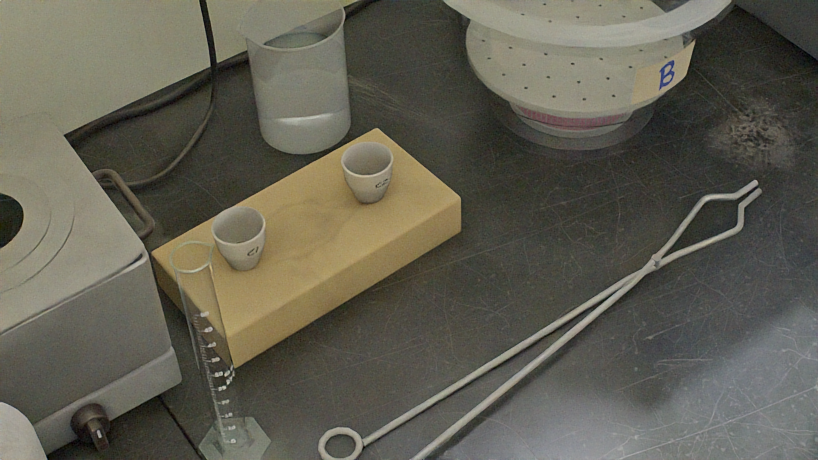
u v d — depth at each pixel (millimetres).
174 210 1075
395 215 1000
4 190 877
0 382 812
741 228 1022
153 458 893
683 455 871
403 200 1012
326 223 998
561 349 947
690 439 881
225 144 1133
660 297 978
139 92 1189
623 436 887
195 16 1176
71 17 1091
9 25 1056
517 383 926
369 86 1181
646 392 913
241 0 1198
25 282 816
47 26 1081
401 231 988
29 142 918
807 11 1129
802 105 1135
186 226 1060
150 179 1095
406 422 906
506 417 905
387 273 1004
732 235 1020
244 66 1213
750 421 888
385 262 994
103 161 1125
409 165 1041
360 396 925
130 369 882
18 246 836
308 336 968
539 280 998
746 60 1186
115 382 882
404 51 1217
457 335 962
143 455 895
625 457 874
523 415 905
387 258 993
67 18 1089
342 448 893
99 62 1139
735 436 880
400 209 1005
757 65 1180
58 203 867
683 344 943
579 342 951
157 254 983
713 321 957
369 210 1006
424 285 1000
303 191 1025
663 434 885
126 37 1142
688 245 1016
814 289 974
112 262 825
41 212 859
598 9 1131
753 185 1048
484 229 1041
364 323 975
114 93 1171
